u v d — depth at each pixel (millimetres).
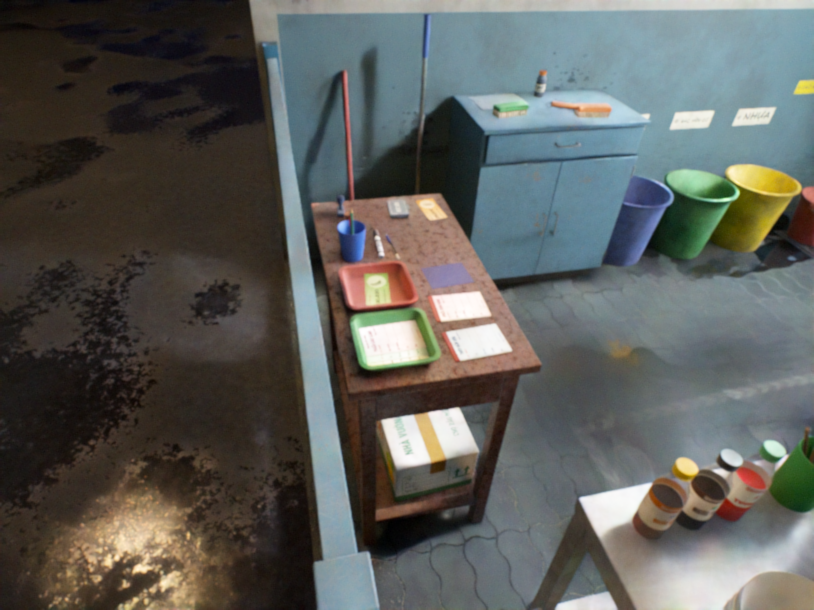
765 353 2420
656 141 2892
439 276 1482
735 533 967
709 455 1979
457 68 2396
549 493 1835
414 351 1240
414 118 2500
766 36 2640
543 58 2456
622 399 2177
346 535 624
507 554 1665
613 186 2448
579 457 1953
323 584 533
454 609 1536
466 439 1613
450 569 1624
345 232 1523
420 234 1651
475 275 1493
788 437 2056
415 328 1300
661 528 920
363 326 1302
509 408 1364
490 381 1284
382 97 2403
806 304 2714
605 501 1008
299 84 2287
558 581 1160
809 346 2467
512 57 2420
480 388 1293
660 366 2333
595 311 2614
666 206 2660
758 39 2640
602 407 2141
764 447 882
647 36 2501
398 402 1256
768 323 2586
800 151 3171
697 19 2503
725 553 938
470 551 1669
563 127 2189
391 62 2315
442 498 1654
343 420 2047
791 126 3035
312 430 738
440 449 1582
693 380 2274
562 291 2731
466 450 1582
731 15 2528
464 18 2267
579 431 2044
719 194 2937
